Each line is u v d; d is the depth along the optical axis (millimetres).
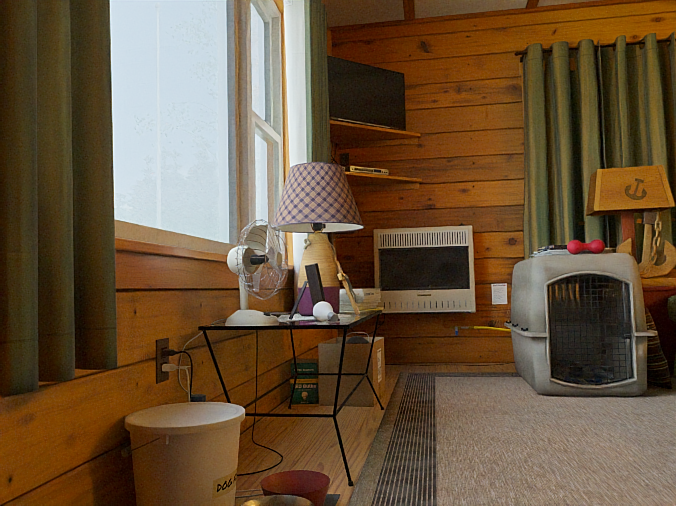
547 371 2653
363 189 4087
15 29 772
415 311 3808
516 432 2031
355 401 2569
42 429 1053
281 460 1766
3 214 755
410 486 1505
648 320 2822
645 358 2602
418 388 2959
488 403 2542
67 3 899
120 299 1329
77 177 1004
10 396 984
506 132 3966
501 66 3995
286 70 2859
